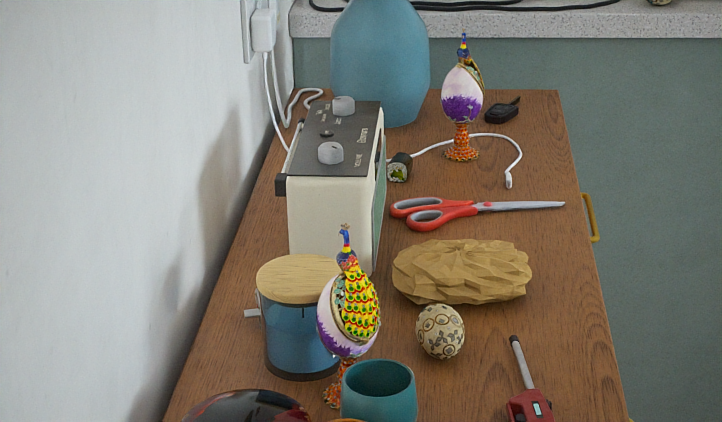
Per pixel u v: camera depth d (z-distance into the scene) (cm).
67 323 84.8
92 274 90.5
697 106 195.3
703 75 193.0
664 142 198.5
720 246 205.7
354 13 164.1
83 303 88.4
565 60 193.9
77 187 86.6
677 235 205.4
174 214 116.5
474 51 194.5
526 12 188.8
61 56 82.8
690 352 215.0
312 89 183.6
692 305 211.0
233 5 145.5
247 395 100.1
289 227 124.6
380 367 102.5
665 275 208.9
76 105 86.2
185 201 121.1
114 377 96.7
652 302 211.4
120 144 97.5
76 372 87.0
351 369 101.1
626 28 187.8
